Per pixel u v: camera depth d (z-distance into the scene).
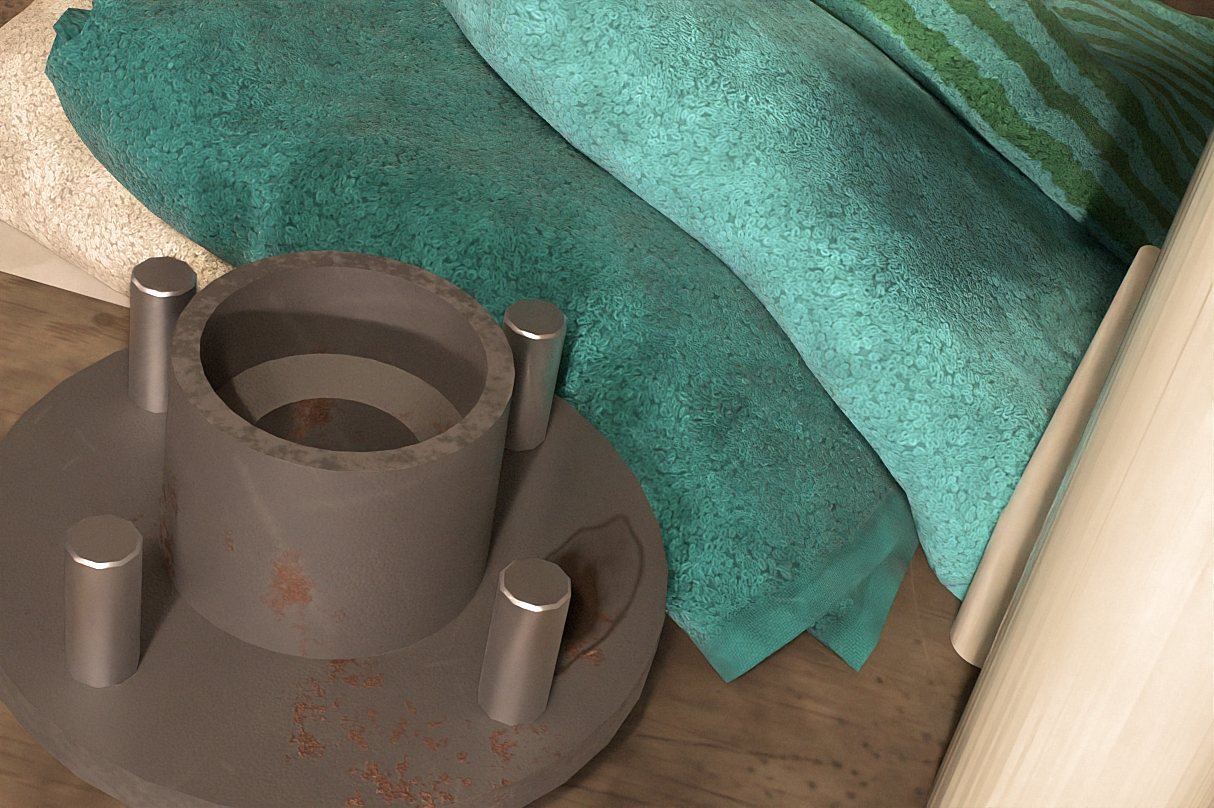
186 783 0.339
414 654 0.368
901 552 0.457
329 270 0.377
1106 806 0.366
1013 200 0.504
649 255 0.440
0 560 0.369
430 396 0.387
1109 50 0.590
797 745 0.420
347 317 0.385
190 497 0.354
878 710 0.431
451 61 0.475
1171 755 0.355
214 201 0.435
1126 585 0.338
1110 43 0.597
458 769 0.350
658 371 0.428
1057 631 0.355
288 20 0.463
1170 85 0.577
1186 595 0.332
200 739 0.346
